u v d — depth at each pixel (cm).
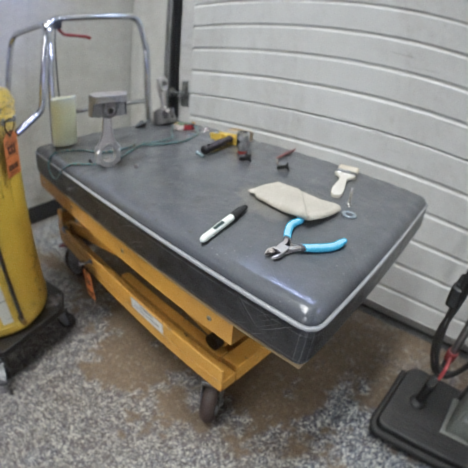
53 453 58.3
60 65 136.5
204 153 86.8
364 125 95.1
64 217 112.8
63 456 58.4
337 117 100.3
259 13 103.4
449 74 70.6
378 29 79.6
